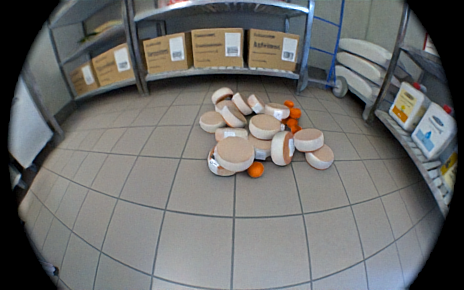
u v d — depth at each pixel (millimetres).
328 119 711
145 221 327
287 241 300
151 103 836
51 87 563
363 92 704
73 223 249
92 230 260
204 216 356
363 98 695
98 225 280
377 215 295
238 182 437
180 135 595
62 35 452
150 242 285
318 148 438
